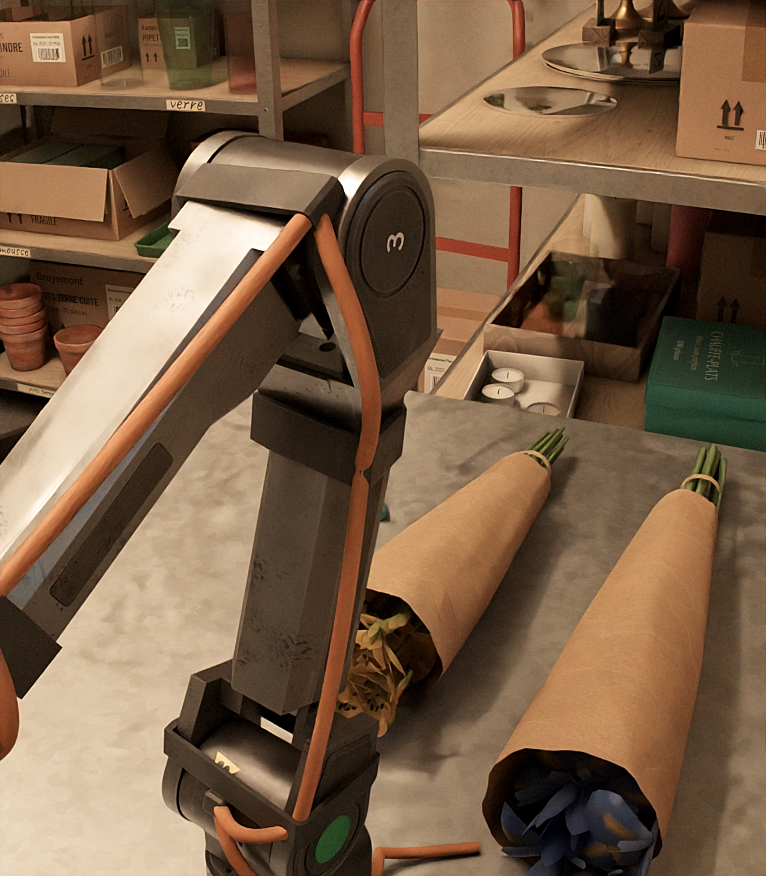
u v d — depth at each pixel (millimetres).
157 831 682
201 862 657
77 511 349
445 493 1000
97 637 858
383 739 739
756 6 1049
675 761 615
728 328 1311
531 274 1561
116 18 2589
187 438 388
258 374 406
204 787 530
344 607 456
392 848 639
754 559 872
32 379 2931
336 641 458
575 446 1054
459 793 689
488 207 2596
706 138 1004
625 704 614
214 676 540
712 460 943
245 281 371
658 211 1708
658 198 999
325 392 460
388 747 731
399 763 718
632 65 1348
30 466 379
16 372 2976
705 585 761
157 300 400
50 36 2478
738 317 1350
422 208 420
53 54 2496
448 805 681
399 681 704
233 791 506
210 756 536
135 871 654
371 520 491
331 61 2573
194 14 2585
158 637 853
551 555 905
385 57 1065
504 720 743
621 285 1600
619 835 570
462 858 642
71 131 2927
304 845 483
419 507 984
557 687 649
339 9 2552
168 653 835
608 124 1143
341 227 390
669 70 1317
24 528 364
